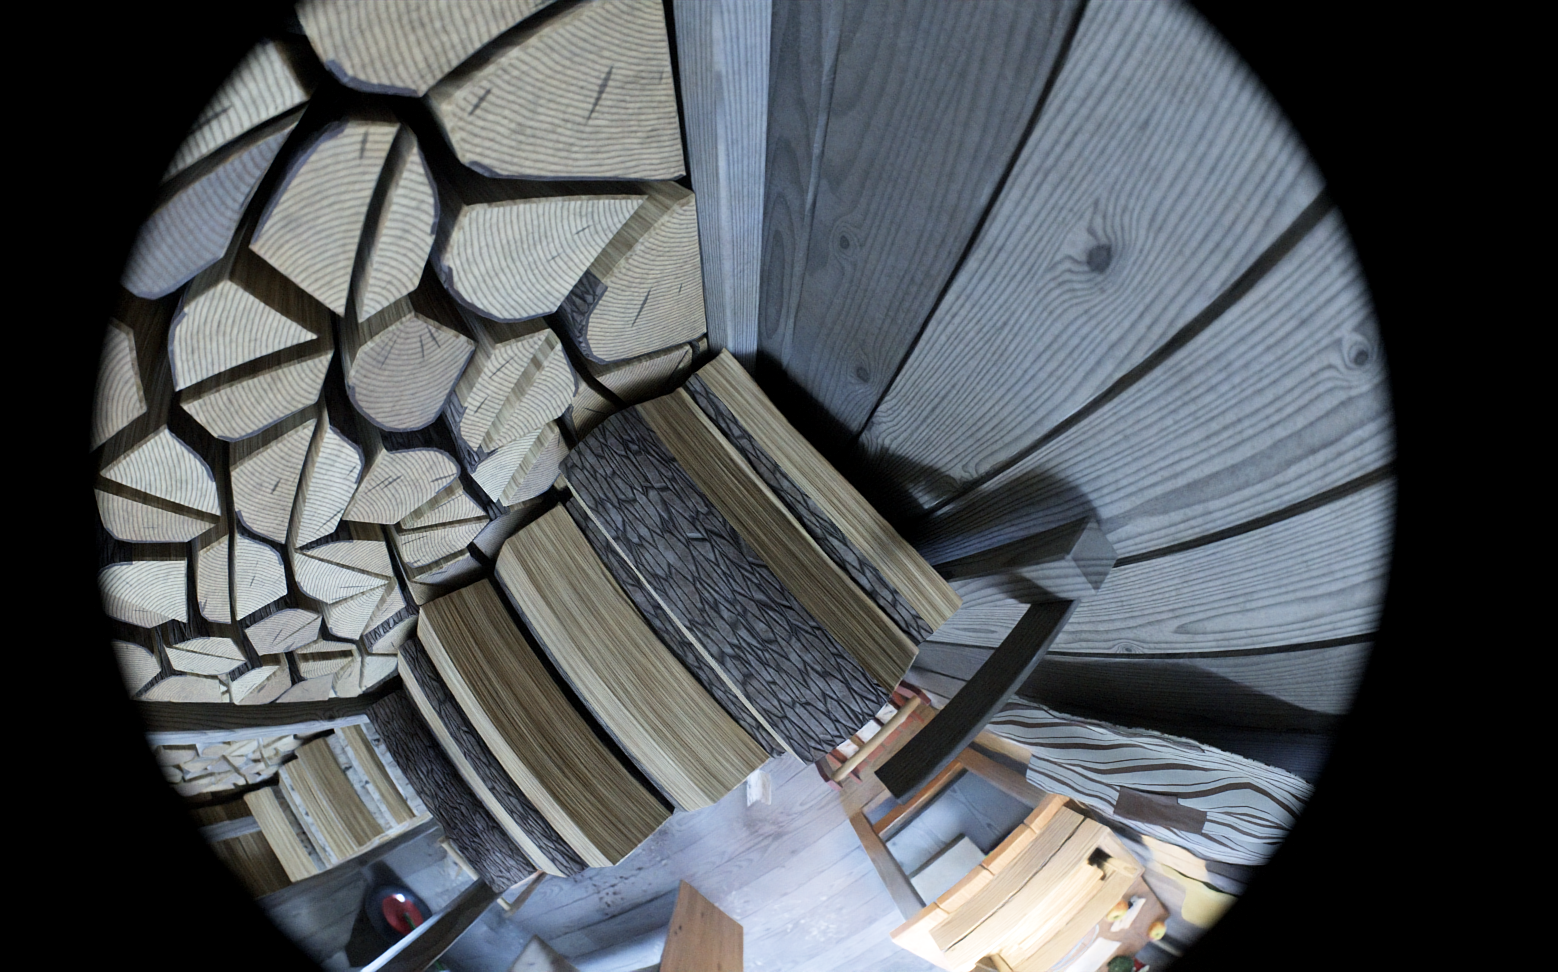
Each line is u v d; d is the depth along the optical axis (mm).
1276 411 94
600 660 449
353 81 76
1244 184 56
